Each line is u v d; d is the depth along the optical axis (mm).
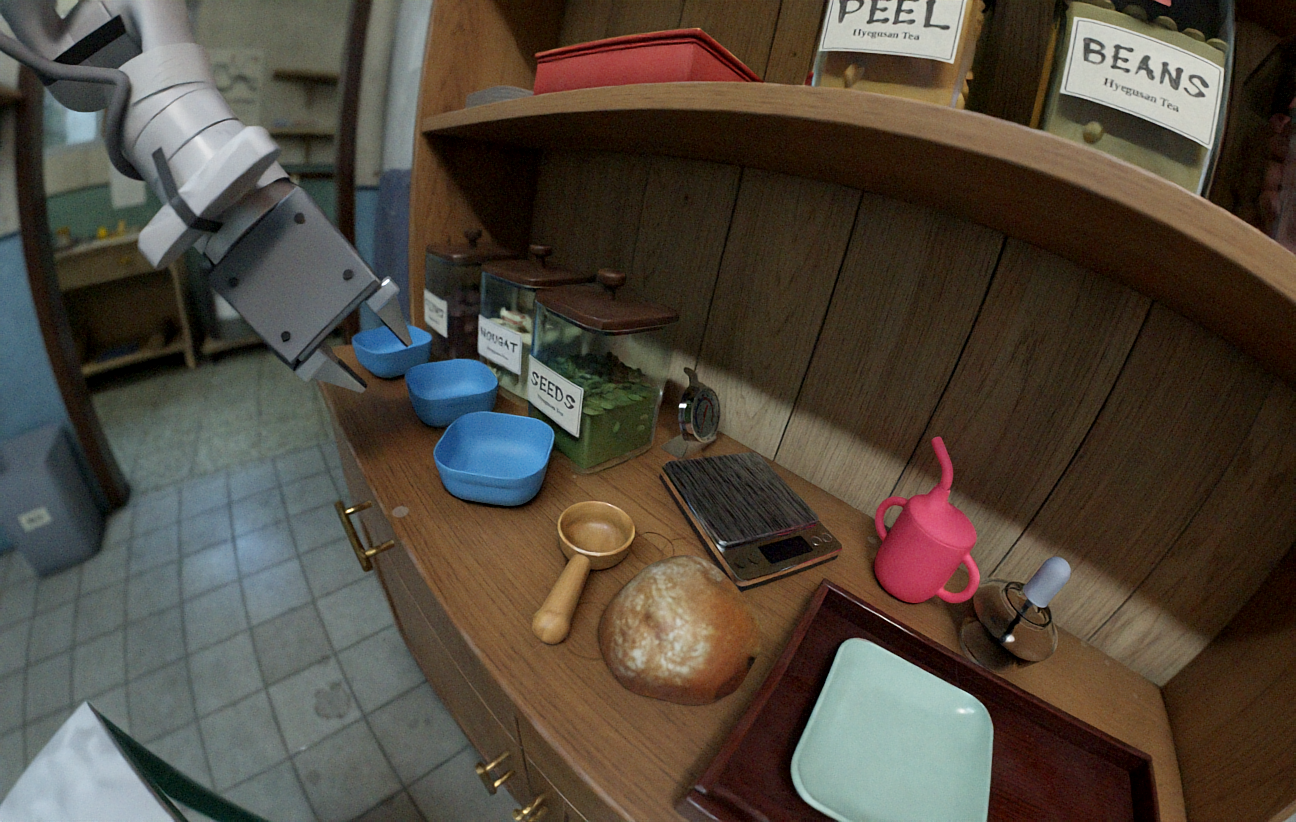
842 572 354
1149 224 107
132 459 989
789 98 187
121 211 1126
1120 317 238
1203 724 158
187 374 1569
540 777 325
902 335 371
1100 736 181
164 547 800
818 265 406
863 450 428
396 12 921
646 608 225
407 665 849
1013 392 316
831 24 195
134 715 418
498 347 476
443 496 337
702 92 216
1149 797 130
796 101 186
